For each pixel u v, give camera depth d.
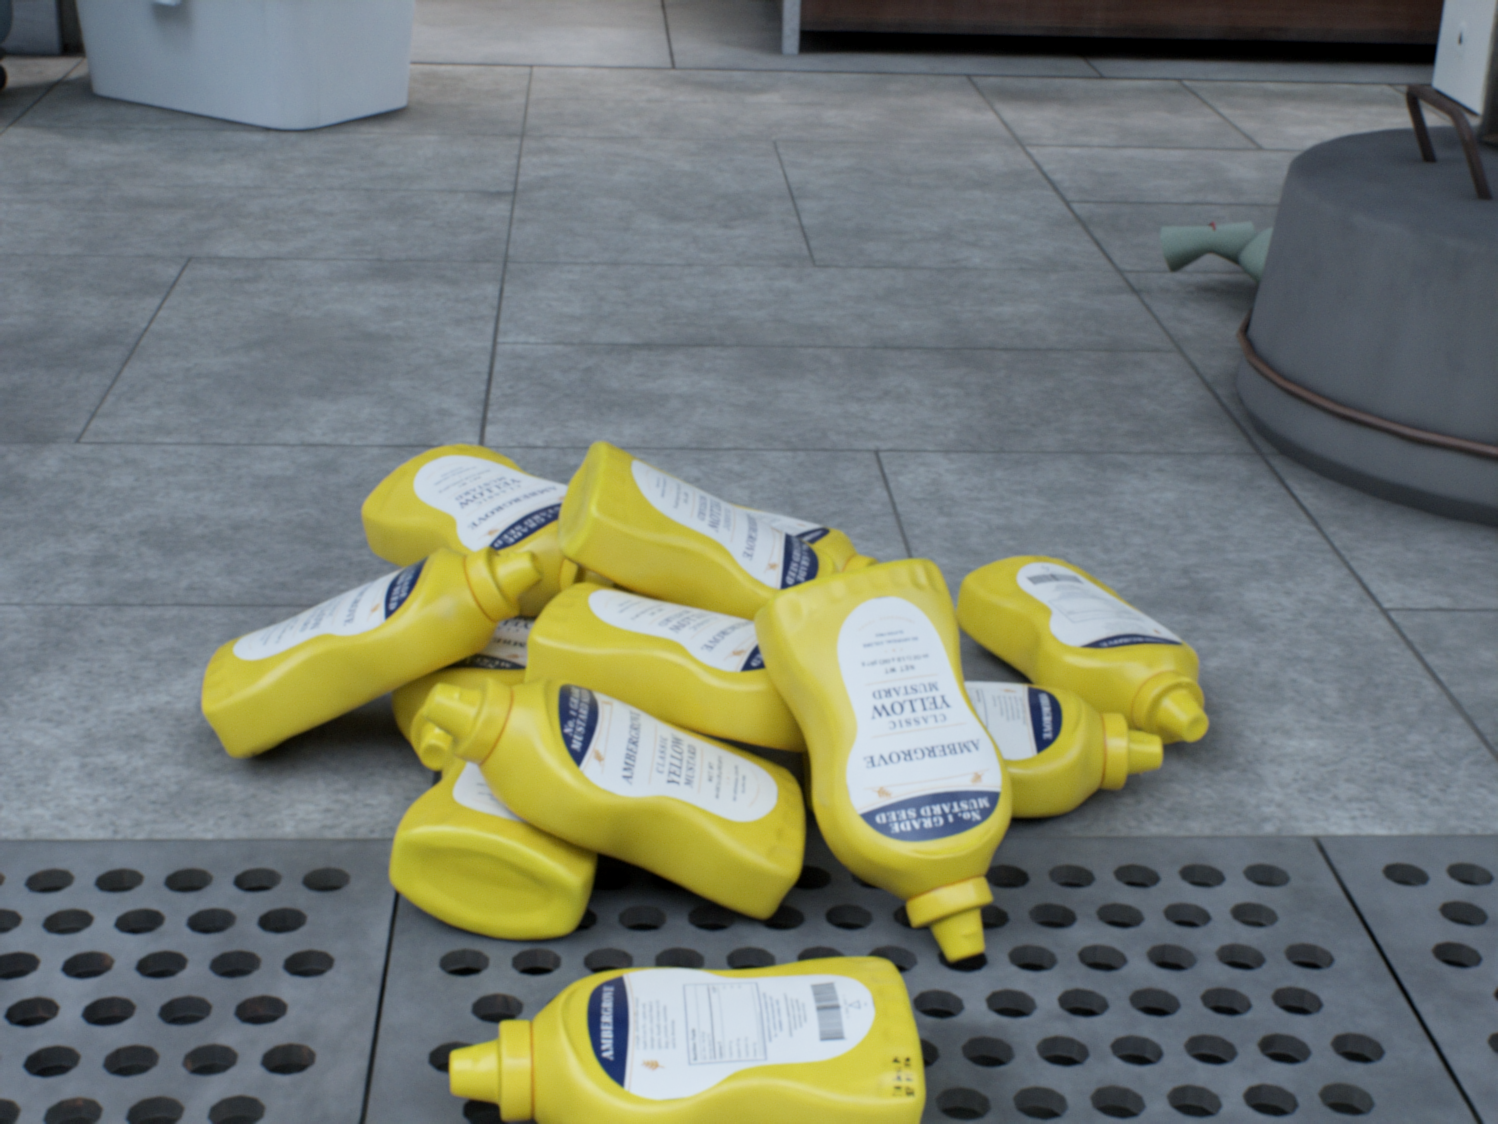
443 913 1.078
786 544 1.259
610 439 1.735
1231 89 3.120
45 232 2.231
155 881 1.123
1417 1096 0.993
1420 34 3.299
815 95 2.986
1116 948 1.095
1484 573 1.546
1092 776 1.198
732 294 2.111
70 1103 0.961
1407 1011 1.054
